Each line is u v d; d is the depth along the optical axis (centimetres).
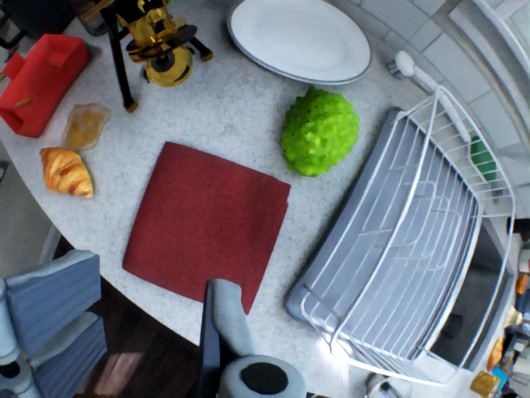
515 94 15.6
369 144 27.4
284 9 27.9
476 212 28.5
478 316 38.9
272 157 25.6
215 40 26.4
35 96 21.8
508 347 26.9
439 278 26.9
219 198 22.6
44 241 88.0
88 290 5.7
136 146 23.9
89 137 23.1
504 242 31.1
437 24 19.1
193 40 22.3
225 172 23.1
